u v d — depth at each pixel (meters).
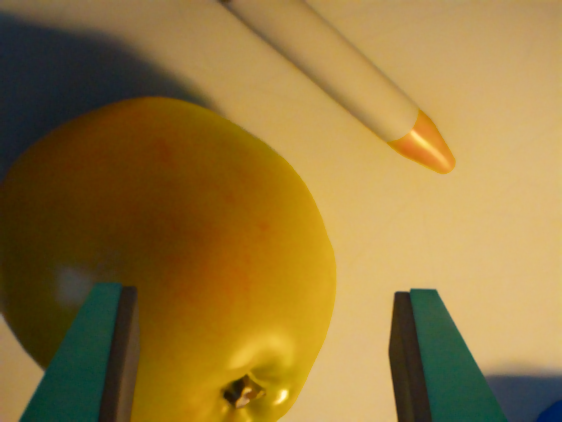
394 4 0.225
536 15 0.234
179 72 0.227
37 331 0.205
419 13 0.228
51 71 0.219
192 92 0.232
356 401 0.330
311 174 0.257
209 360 0.202
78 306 0.199
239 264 0.202
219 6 0.216
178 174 0.203
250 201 0.208
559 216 0.286
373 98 0.230
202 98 0.233
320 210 0.267
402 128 0.238
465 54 0.239
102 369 0.128
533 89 0.251
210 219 0.201
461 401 0.128
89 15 0.211
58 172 0.205
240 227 0.204
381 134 0.240
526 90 0.251
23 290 0.204
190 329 0.199
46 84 0.221
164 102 0.217
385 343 0.312
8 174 0.215
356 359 0.315
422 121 0.241
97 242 0.197
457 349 0.136
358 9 0.224
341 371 0.318
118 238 0.197
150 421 0.209
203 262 0.199
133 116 0.211
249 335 0.204
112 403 0.124
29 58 0.215
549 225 0.288
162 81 0.228
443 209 0.275
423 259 0.288
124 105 0.215
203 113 0.218
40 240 0.201
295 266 0.210
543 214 0.284
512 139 0.262
